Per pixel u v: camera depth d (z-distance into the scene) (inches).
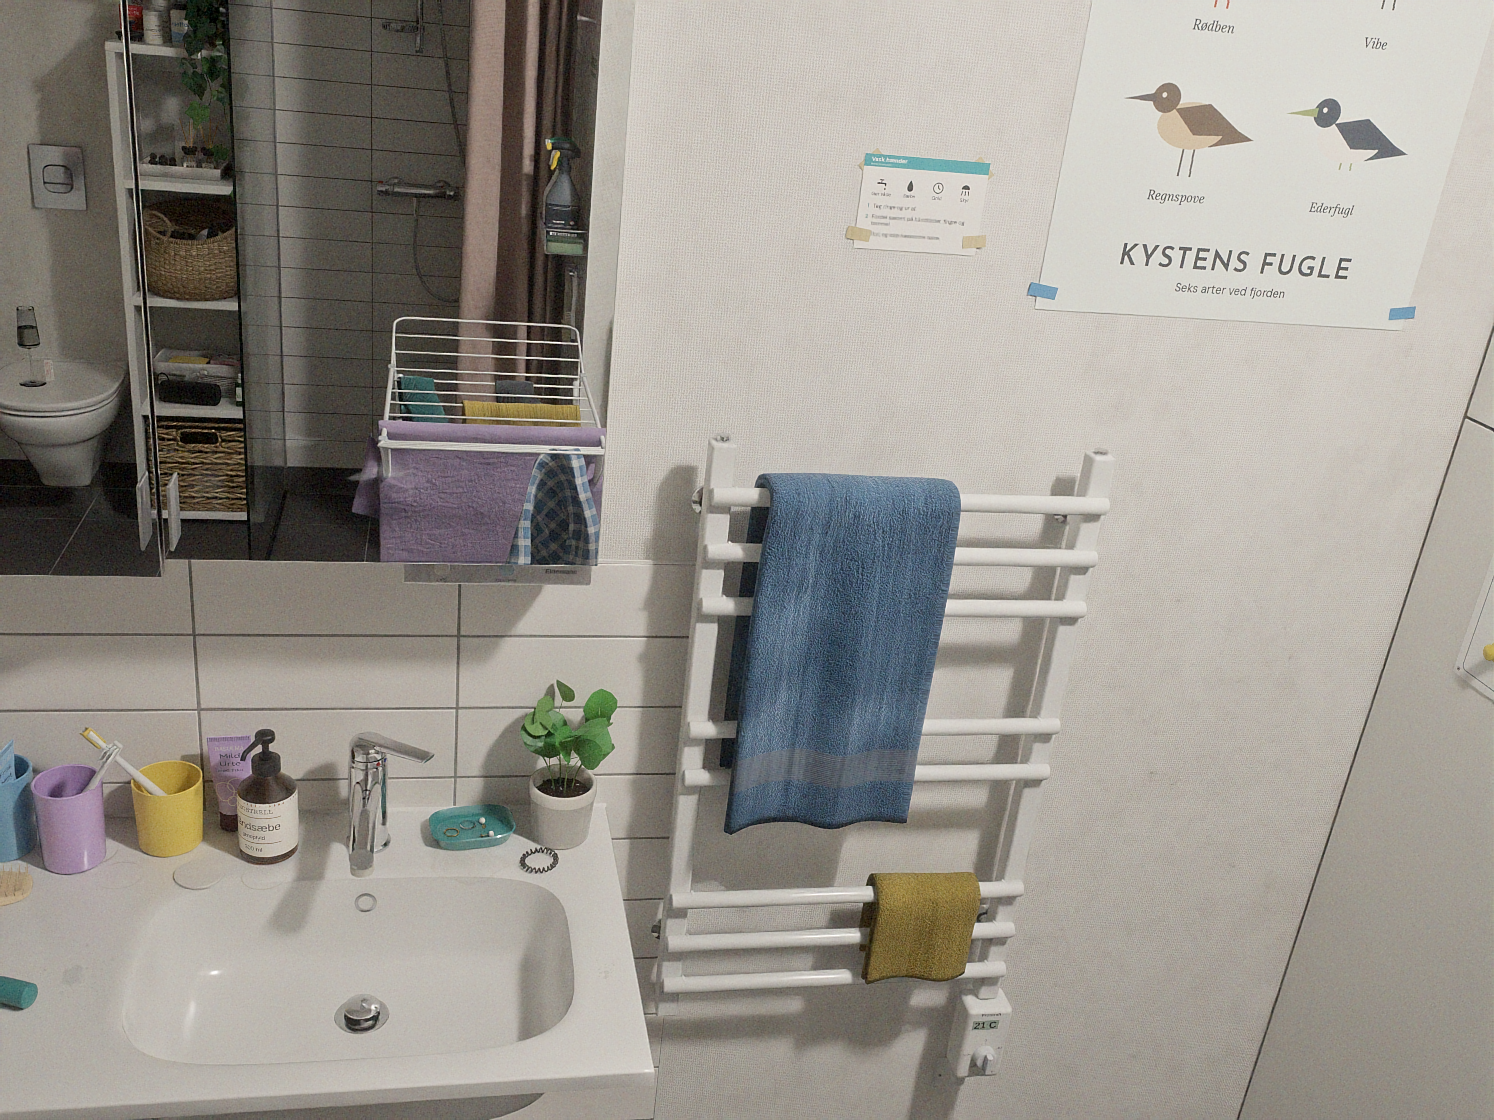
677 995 74.77
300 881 64.35
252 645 64.91
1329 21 62.45
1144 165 63.58
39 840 62.57
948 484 64.64
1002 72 60.66
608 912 64.25
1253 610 75.07
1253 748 79.03
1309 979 84.20
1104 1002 85.08
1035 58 60.68
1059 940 82.28
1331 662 77.54
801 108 59.67
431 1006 64.21
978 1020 78.61
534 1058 55.41
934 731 70.00
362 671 66.51
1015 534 70.33
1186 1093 89.84
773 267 62.31
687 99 58.64
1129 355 67.42
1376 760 78.53
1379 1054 77.90
